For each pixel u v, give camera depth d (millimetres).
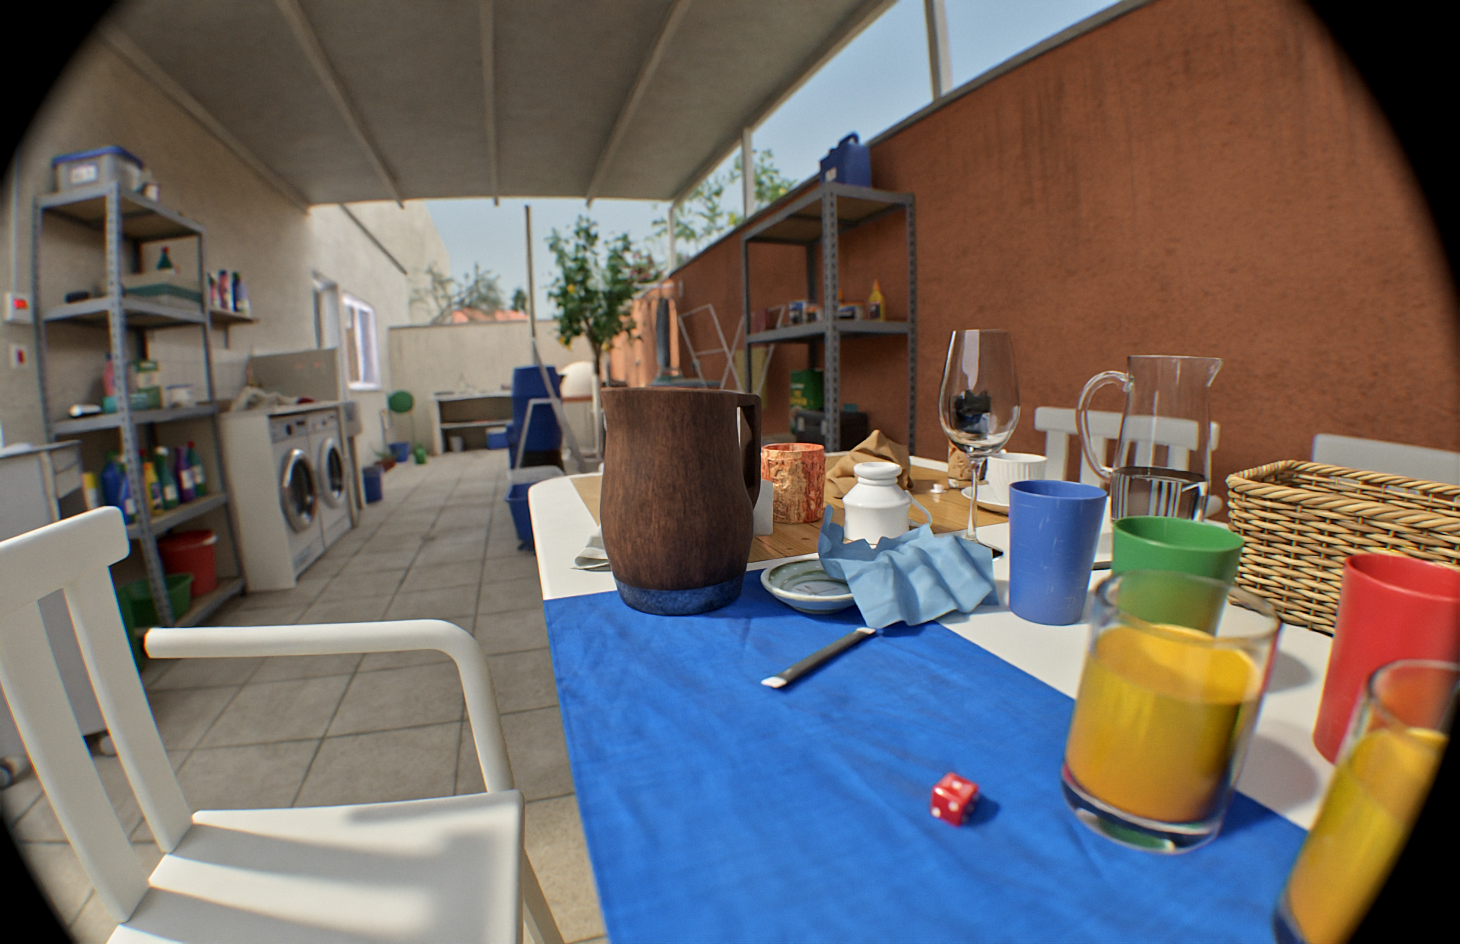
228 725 1401
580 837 1096
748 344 2849
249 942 392
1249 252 1002
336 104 2648
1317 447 802
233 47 1968
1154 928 151
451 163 3984
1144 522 315
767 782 256
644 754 280
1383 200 704
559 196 5076
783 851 213
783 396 3382
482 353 8406
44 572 365
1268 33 813
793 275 3099
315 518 3059
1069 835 202
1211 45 944
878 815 230
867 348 2525
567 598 496
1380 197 708
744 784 256
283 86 2435
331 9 1917
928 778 250
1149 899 163
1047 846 199
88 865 351
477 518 3968
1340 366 855
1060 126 1414
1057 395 1601
